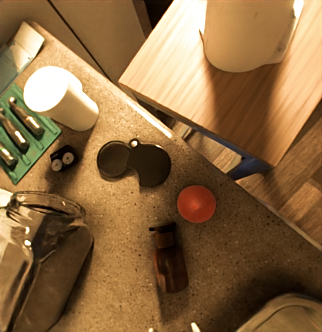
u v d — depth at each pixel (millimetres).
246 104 354
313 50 342
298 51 348
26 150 352
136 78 414
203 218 229
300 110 332
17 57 396
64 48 376
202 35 388
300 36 351
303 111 331
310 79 336
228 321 243
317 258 233
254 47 316
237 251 253
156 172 284
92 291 288
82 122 306
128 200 297
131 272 280
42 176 339
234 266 252
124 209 296
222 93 367
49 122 350
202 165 281
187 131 1118
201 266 260
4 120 354
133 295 274
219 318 246
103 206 305
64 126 344
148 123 309
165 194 286
